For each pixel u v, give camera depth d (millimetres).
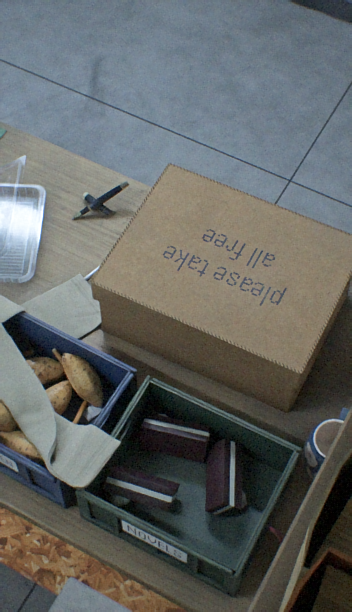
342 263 1761
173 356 1832
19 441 1701
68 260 1980
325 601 225
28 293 1937
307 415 1793
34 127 3324
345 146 3275
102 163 3238
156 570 1640
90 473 1600
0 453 1635
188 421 1747
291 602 222
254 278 1745
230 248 1780
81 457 1613
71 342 1743
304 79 3442
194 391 1820
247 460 1733
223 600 1613
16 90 3417
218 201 1838
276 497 1582
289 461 1615
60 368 1795
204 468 1725
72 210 2048
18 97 3399
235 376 1776
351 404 1805
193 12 3627
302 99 3390
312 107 3370
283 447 1637
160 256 1771
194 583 1628
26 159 2123
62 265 1973
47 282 1951
